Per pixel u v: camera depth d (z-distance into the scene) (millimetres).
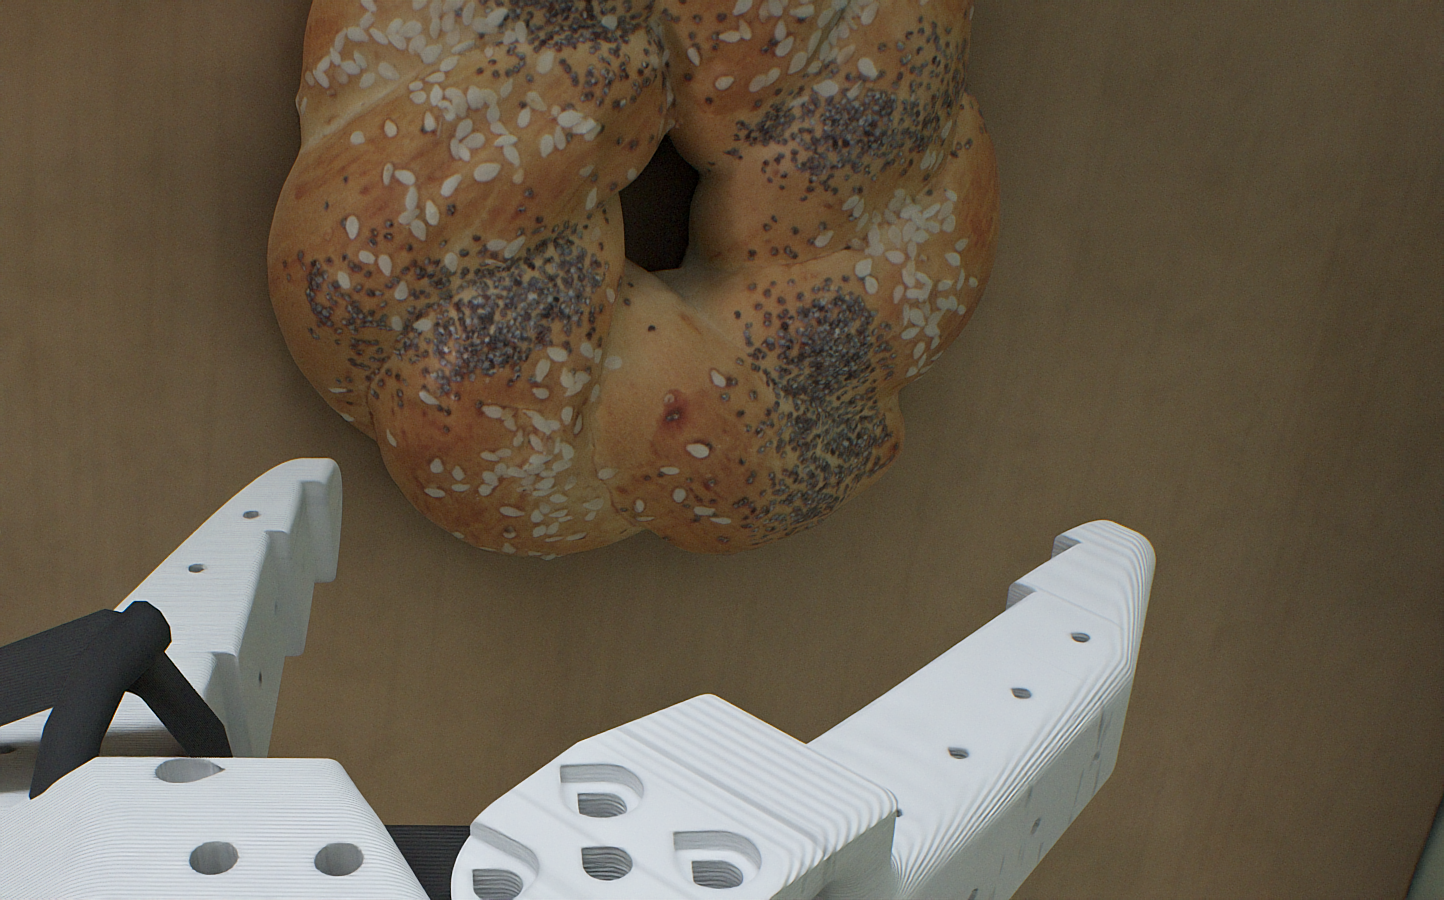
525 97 228
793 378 254
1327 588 328
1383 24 282
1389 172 294
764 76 234
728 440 253
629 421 250
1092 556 187
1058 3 268
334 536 208
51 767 151
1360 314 304
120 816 142
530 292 237
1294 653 333
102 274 251
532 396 243
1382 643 337
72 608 271
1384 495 322
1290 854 354
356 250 233
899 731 167
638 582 293
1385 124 290
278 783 145
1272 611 327
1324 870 359
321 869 140
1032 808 169
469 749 298
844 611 305
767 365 253
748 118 239
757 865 138
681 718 150
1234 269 295
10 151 241
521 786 142
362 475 273
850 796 144
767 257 250
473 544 266
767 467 257
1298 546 322
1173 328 297
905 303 251
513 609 289
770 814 141
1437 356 312
